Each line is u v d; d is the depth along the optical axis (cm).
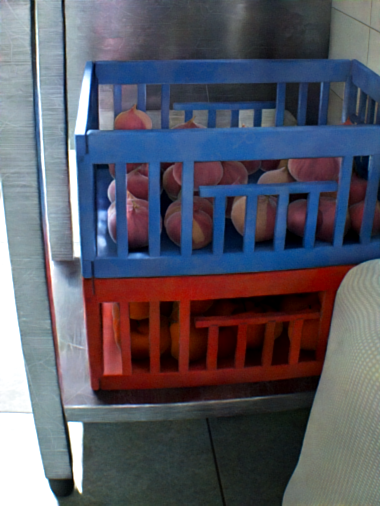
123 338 71.7
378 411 45.5
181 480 78.9
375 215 73.8
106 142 64.5
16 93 58.1
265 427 89.5
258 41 155.6
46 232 65.1
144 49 153.4
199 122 155.1
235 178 84.3
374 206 70.1
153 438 87.1
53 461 71.9
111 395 73.0
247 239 69.5
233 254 69.8
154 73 92.9
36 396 68.4
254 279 71.0
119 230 67.6
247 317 72.8
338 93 154.1
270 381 75.9
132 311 74.9
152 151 65.3
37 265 63.3
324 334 74.6
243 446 85.5
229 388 74.8
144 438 87.1
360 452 47.1
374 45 131.1
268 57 157.0
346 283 59.9
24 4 55.9
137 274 69.2
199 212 73.6
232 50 155.6
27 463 80.3
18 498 73.7
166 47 153.8
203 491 76.9
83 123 66.8
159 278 69.8
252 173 95.5
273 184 68.5
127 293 69.8
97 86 92.2
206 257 69.5
